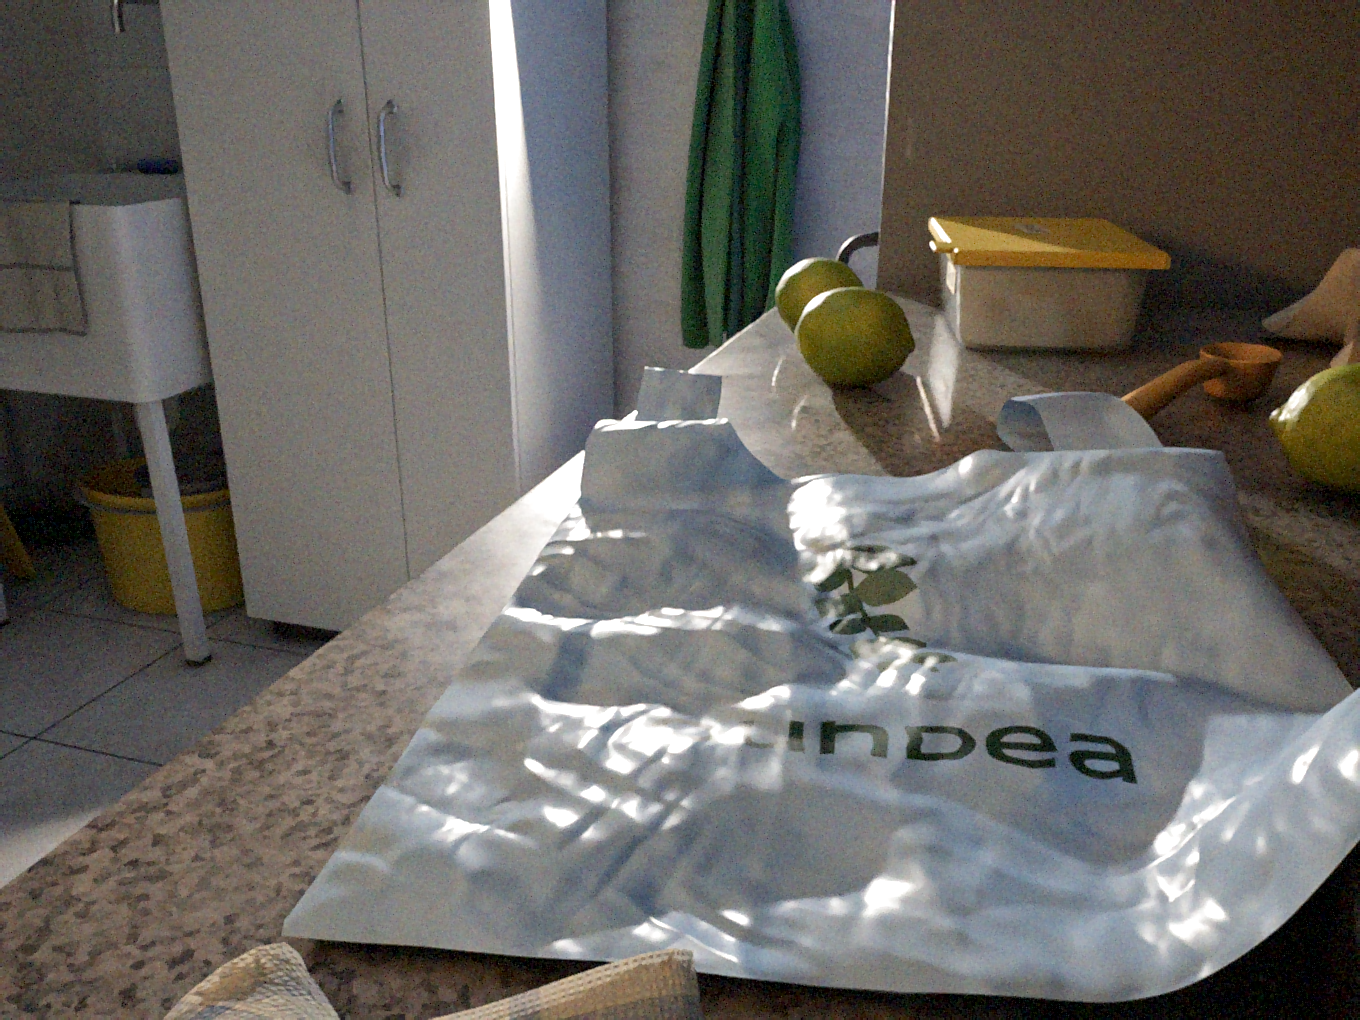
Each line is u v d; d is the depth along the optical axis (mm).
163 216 2009
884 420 620
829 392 673
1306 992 237
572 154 2079
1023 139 919
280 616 2282
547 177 1993
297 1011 192
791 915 253
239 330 2086
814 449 573
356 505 2134
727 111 2010
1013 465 471
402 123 1854
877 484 495
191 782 307
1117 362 741
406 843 267
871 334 649
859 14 2026
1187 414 631
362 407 2058
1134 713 321
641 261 2301
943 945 237
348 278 1980
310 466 2137
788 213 2050
